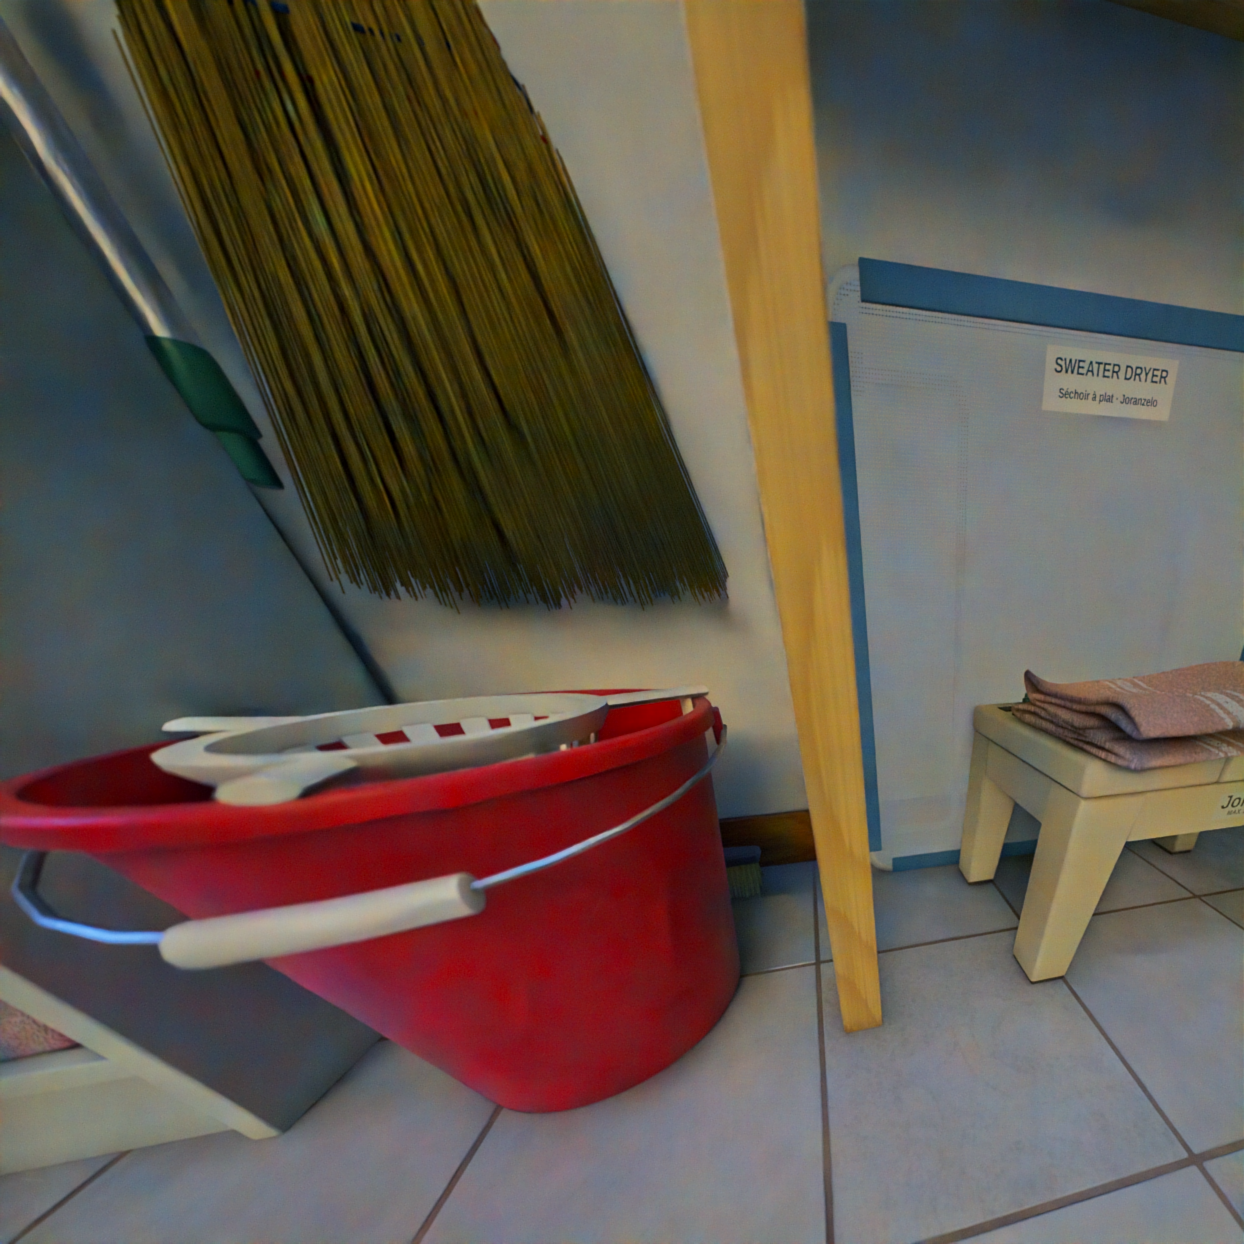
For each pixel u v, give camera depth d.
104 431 0.260
